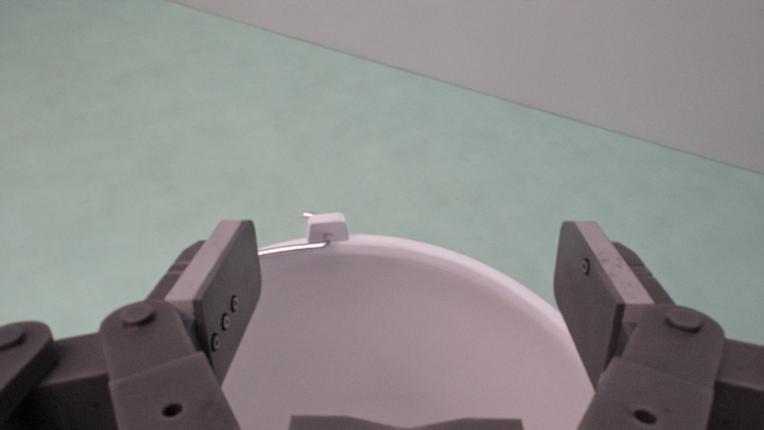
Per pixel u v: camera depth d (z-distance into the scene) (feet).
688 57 2.345
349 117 2.729
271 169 2.491
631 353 0.272
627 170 2.586
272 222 2.307
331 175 2.485
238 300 0.398
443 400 1.519
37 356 0.279
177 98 2.759
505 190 2.475
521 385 1.216
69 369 0.291
